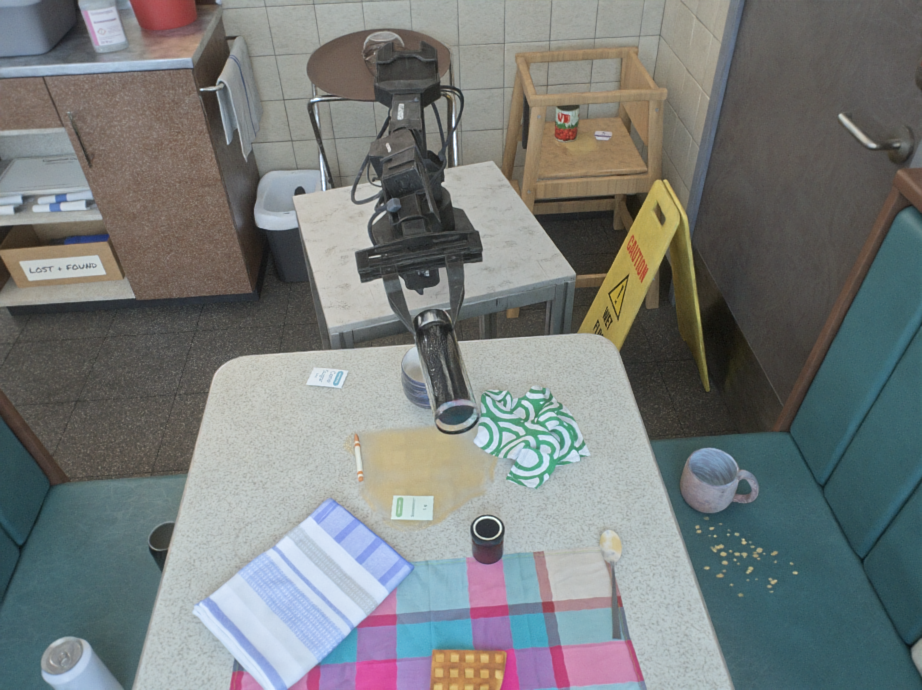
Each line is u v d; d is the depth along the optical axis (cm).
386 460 110.8
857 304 125.5
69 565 131.8
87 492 143.9
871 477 122.7
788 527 133.7
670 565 96.5
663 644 88.6
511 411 117.3
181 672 87.6
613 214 295.2
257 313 257.1
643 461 109.4
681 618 91.0
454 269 83.3
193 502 106.1
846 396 129.2
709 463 139.3
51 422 220.8
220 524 103.1
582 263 274.0
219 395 122.2
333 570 95.6
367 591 93.1
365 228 153.2
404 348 129.6
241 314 256.9
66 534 136.8
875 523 122.0
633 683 85.2
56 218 229.3
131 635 121.7
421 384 112.1
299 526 99.4
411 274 95.1
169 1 208.3
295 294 264.6
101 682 106.7
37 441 139.4
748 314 196.6
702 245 226.4
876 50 134.4
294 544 98.3
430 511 103.4
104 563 131.9
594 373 123.7
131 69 197.0
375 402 120.0
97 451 211.8
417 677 86.3
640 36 249.0
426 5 237.2
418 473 108.8
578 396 119.8
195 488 108.0
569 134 236.9
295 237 255.2
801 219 165.4
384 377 124.3
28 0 186.7
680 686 84.8
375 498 105.7
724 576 126.7
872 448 122.2
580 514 102.8
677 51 233.4
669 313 251.0
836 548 130.2
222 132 224.9
